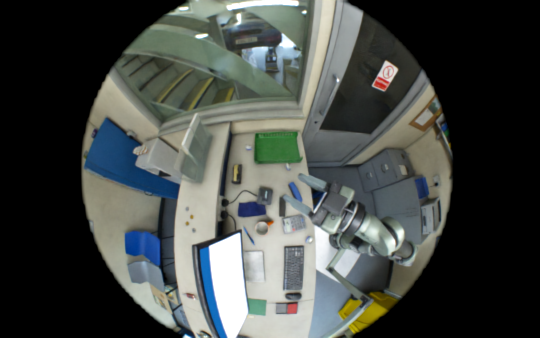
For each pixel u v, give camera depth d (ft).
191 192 1.716
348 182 5.130
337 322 1.834
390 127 2.197
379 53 0.685
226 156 2.588
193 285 1.061
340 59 1.075
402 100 1.265
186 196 1.691
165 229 4.572
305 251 1.791
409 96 1.037
